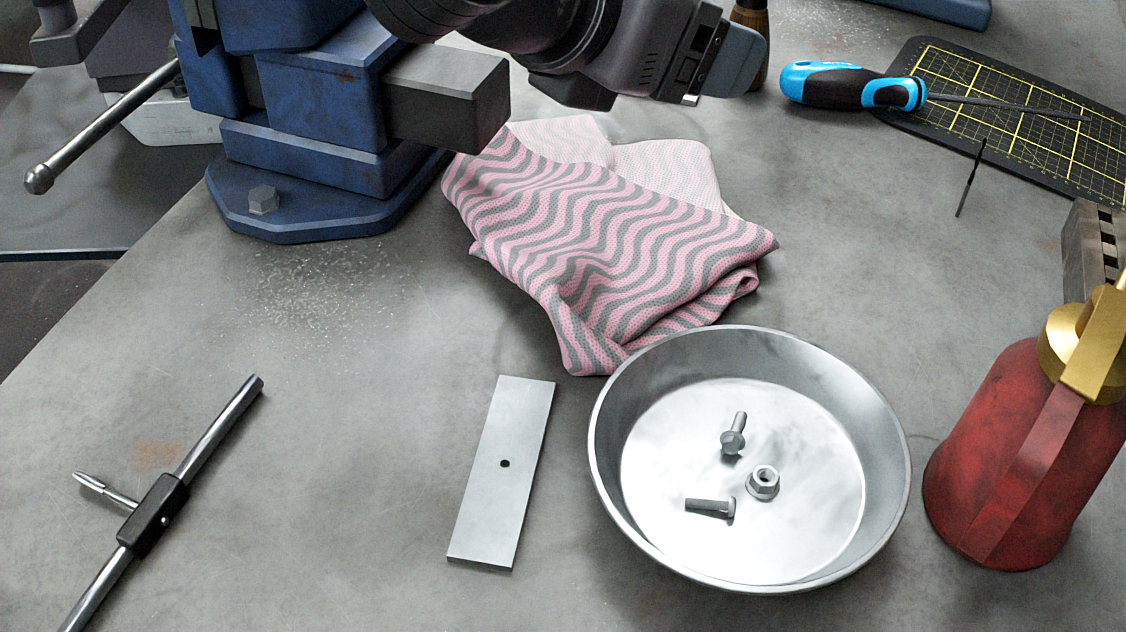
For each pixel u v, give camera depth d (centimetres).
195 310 51.4
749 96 67.1
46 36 53.1
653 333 48.7
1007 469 35.3
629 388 43.2
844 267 53.6
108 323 50.7
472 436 45.0
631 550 40.4
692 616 38.0
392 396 46.8
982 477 36.8
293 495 42.5
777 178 59.8
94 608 37.0
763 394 44.8
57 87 82.0
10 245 64.8
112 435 44.9
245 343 49.5
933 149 62.6
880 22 76.9
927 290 52.1
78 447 44.3
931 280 52.8
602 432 40.9
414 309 51.3
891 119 64.6
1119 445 33.1
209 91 54.9
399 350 49.1
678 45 40.5
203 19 47.2
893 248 54.8
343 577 39.4
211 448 43.3
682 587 39.0
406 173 56.6
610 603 38.5
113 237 65.0
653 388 44.3
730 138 63.1
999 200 58.5
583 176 57.1
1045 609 37.1
